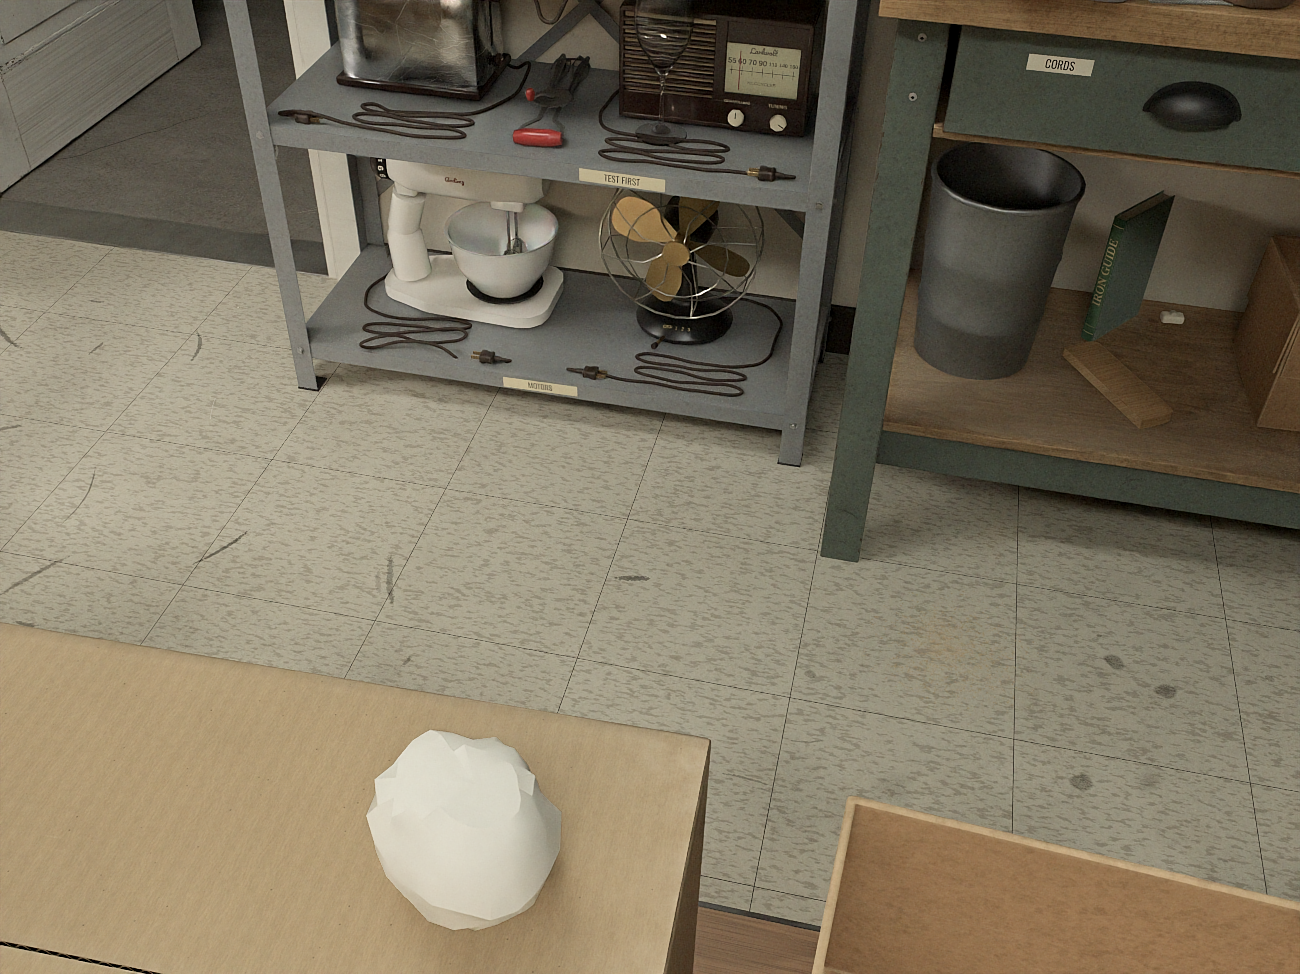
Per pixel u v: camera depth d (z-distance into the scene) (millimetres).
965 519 2085
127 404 2269
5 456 2155
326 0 2173
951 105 1487
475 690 1795
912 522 2077
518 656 1844
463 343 2255
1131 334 2106
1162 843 1630
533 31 2169
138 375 2334
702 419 2270
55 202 2803
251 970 442
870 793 1678
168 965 442
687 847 485
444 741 450
